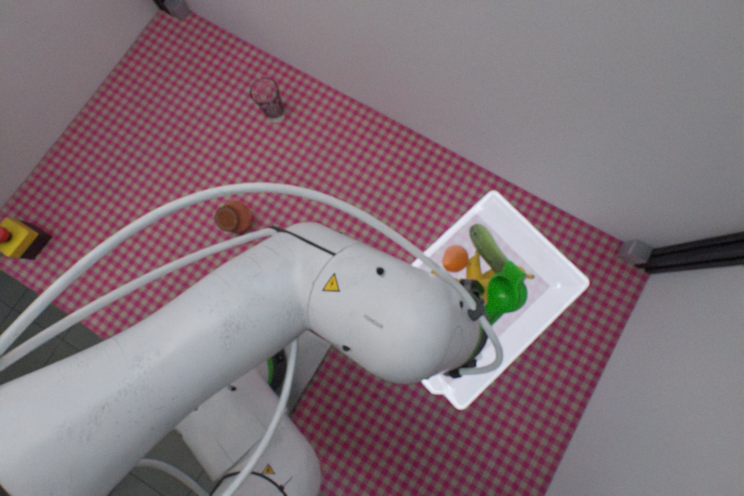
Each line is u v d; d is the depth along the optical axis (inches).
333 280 11.07
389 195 30.23
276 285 11.42
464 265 26.89
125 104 32.76
